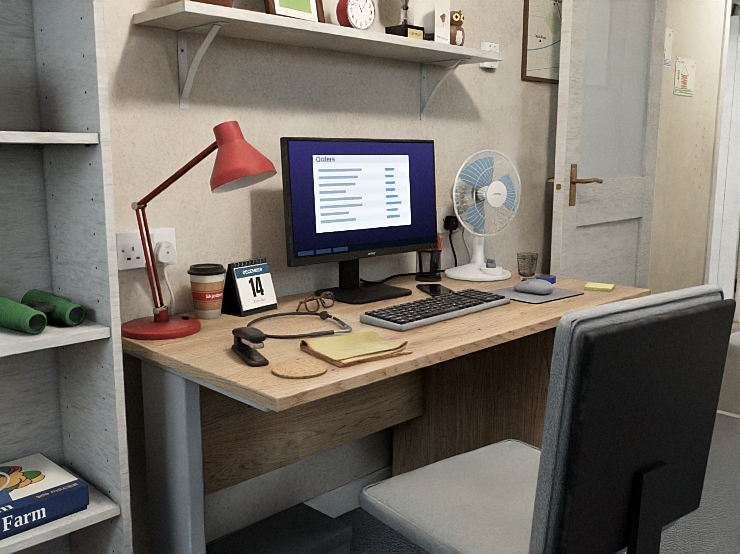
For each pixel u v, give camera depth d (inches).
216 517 76.46
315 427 75.62
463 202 90.19
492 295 74.97
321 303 71.73
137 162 65.48
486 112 100.62
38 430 60.89
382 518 54.60
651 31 118.33
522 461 62.06
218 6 59.59
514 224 108.72
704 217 160.27
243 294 68.64
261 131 74.56
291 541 74.84
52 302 53.80
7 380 58.64
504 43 101.61
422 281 87.27
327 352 54.79
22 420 59.86
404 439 90.87
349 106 82.64
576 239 107.93
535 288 78.50
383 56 84.20
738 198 186.83
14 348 48.56
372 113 85.31
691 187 153.28
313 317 68.36
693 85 147.50
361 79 83.43
